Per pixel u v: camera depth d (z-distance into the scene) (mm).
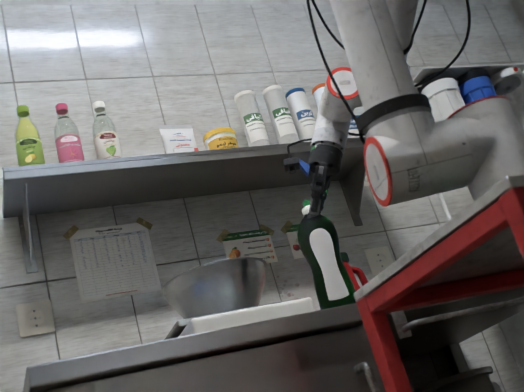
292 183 2186
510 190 878
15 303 1780
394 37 1202
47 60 2125
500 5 2928
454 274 1240
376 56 1182
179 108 2198
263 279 1667
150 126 2136
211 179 2002
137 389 1192
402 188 1130
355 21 1203
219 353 1283
